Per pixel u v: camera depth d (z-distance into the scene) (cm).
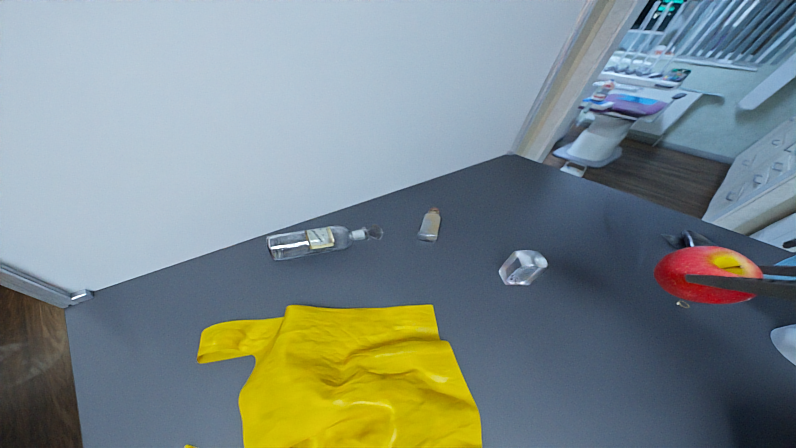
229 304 47.2
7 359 100.2
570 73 118.7
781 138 212.5
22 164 31.3
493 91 74.0
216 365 39.3
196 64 34.0
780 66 238.2
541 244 65.4
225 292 49.1
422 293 51.8
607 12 100.8
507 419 36.4
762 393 41.3
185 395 36.1
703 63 272.4
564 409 37.8
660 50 287.6
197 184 44.8
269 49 37.4
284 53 38.8
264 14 34.4
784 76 239.6
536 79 82.3
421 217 70.8
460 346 44.0
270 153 48.5
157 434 32.8
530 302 51.8
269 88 40.9
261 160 48.4
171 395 36.0
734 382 42.3
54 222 37.0
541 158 153.2
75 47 27.6
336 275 53.8
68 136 31.9
